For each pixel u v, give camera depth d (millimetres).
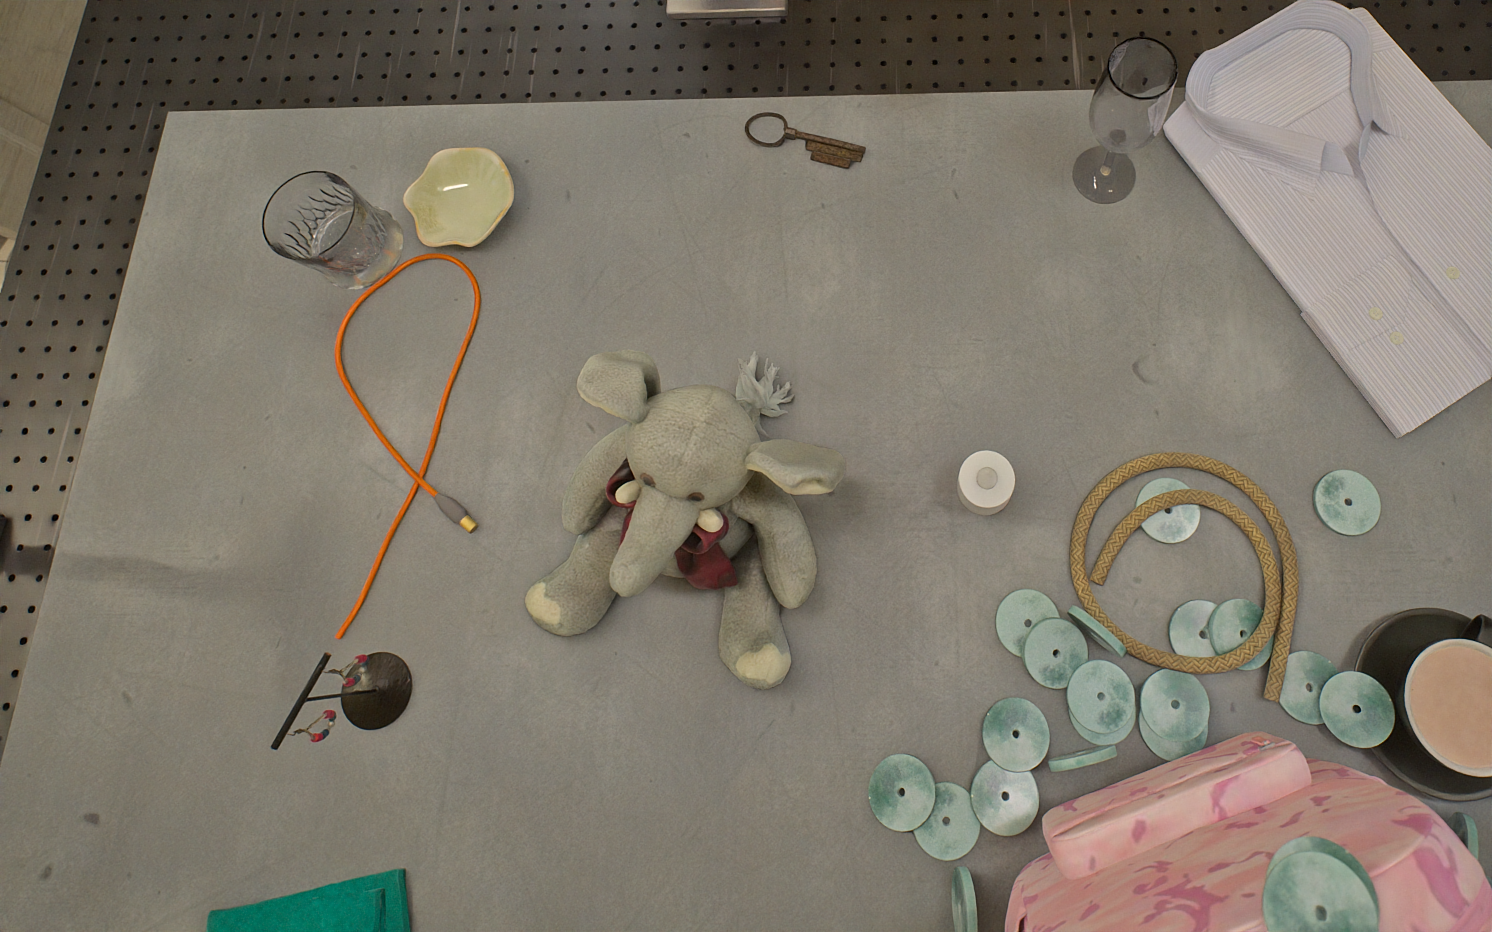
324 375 1000
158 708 906
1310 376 946
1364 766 838
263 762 887
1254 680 864
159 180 1082
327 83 1111
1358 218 978
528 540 937
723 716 878
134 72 1130
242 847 865
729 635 864
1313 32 1048
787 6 1107
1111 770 848
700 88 1083
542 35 1116
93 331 1030
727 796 857
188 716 903
